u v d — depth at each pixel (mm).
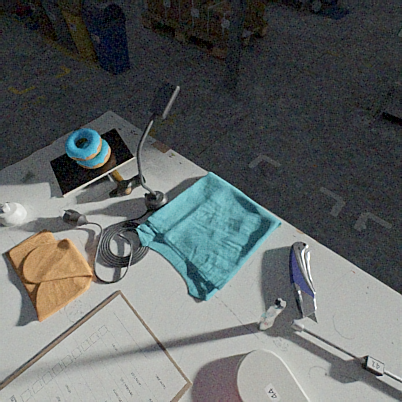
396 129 2139
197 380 477
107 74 2545
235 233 647
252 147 1981
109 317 533
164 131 2069
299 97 2380
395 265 1447
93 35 2328
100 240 630
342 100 2365
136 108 2237
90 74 2539
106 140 794
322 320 542
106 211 689
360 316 548
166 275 591
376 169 1872
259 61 2753
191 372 484
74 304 550
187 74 2574
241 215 680
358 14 3557
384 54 2897
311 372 488
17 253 609
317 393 470
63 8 2368
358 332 530
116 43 2349
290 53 2869
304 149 1979
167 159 804
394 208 1674
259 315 545
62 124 2094
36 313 530
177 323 533
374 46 3006
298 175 1824
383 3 3819
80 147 742
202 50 2836
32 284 567
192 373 483
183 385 469
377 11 3633
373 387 476
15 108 2203
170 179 758
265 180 1791
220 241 636
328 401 463
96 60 2667
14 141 1967
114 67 2481
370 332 530
